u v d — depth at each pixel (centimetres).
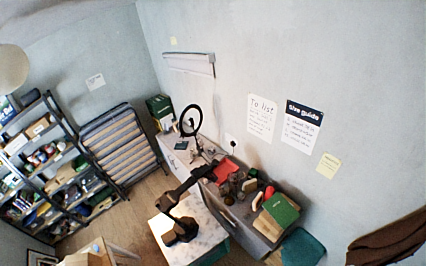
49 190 137.9
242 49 74.6
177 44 117.8
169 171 251.5
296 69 57.9
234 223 109.7
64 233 171.6
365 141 45.8
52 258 141.4
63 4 55.0
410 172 30.8
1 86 37.8
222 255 139.6
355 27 29.4
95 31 120.9
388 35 21.8
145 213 202.0
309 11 38.5
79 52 121.8
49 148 129.1
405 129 29.2
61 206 165.9
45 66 104.3
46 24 66.7
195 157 144.4
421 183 26.8
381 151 40.6
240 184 122.3
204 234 104.6
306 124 68.4
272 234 82.6
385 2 16.7
